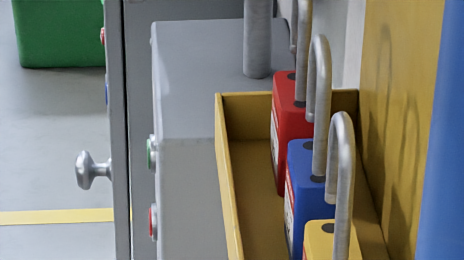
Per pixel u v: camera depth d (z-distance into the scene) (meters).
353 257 0.490
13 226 2.812
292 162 0.544
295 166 0.541
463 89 0.115
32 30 3.308
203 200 0.854
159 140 0.830
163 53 0.921
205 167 0.839
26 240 2.769
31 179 2.958
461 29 0.113
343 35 0.709
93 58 3.360
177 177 0.843
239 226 0.542
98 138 3.095
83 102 3.233
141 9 1.029
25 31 3.310
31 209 2.862
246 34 0.875
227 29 0.949
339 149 0.458
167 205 0.855
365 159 0.619
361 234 0.580
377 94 0.583
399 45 0.531
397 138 0.541
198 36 0.941
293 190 0.541
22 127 3.142
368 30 0.600
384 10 0.560
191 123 0.844
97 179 2.953
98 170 1.150
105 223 2.814
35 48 3.340
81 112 3.194
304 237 0.510
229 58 0.913
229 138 0.643
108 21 1.035
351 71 0.687
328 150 0.484
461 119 0.117
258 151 0.636
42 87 3.297
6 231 2.797
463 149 0.118
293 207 0.541
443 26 0.119
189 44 0.931
